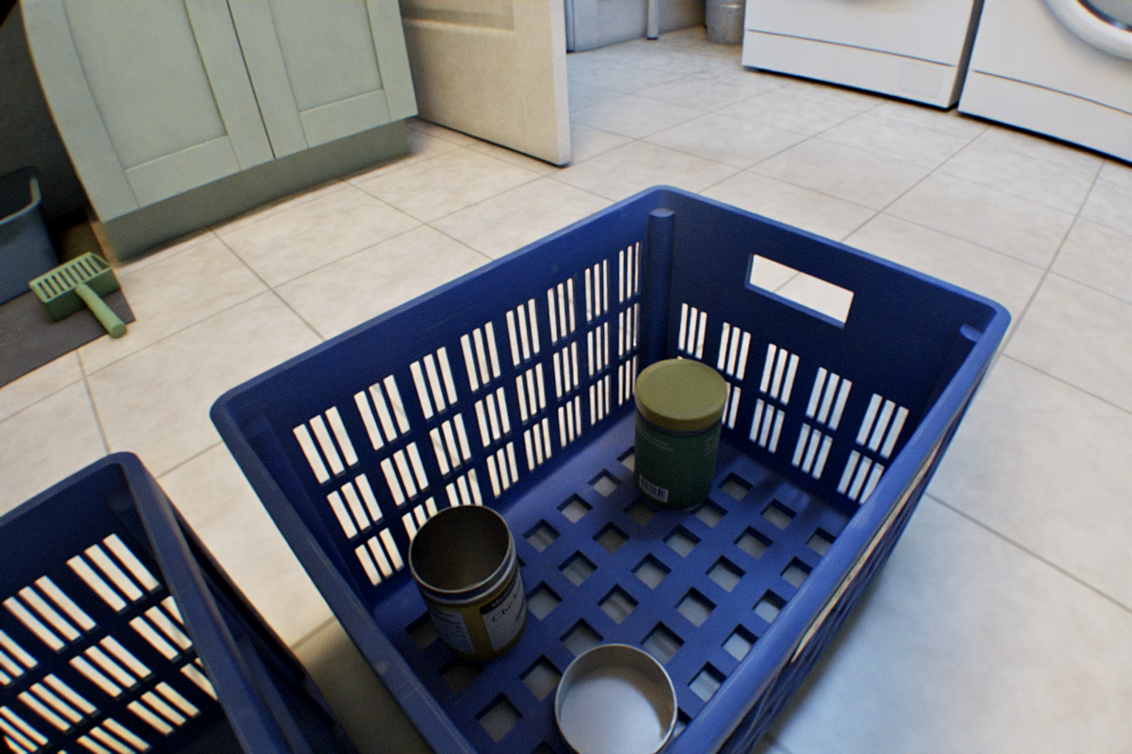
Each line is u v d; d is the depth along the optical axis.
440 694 0.425
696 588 0.485
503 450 0.513
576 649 0.461
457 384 0.435
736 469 0.581
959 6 1.350
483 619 0.400
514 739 0.399
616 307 0.538
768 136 1.376
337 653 0.462
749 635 0.458
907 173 1.187
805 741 0.398
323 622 0.484
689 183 1.167
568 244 0.454
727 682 0.191
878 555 0.382
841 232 0.986
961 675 0.423
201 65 0.937
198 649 0.203
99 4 0.778
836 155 1.271
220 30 0.926
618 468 0.588
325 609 0.493
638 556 0.510
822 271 0.432
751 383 0.542
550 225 1.045
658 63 2.014
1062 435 0.607
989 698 0.407
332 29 1.067
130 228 1.026
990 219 1.018
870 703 0.414
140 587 0.317
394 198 1.173
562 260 0.457
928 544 0.516
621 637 0.455
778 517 0.549
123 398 0.723
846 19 1.574
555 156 1.237
